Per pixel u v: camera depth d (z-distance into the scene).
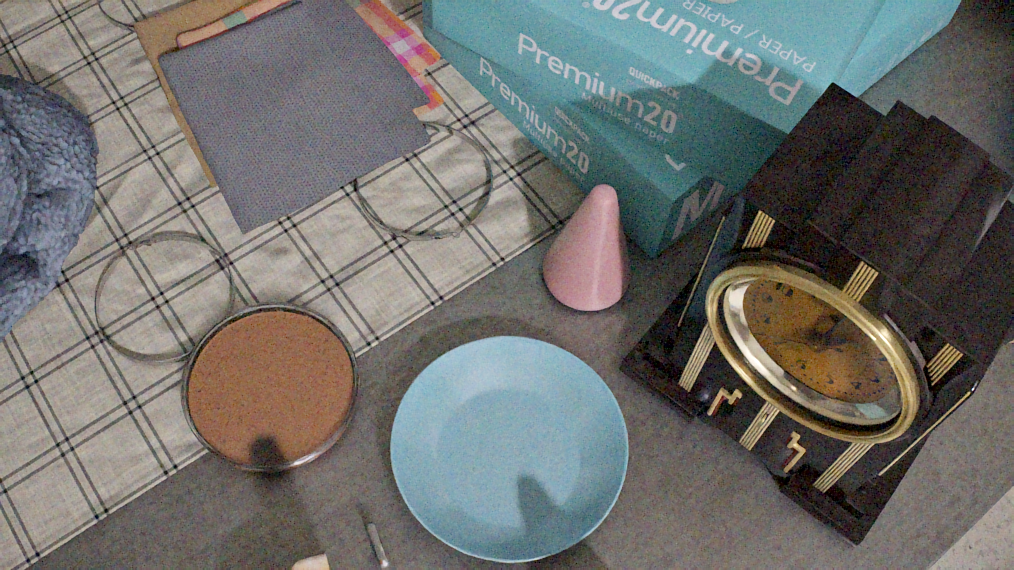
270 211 0.589
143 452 0.522
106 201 0.594
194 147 0.609
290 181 0.596
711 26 0.512
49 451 0.519
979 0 0.701
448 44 0.636
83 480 0.513
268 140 0.601
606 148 0.556
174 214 0.591
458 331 0.563
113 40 0.653
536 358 0.541
